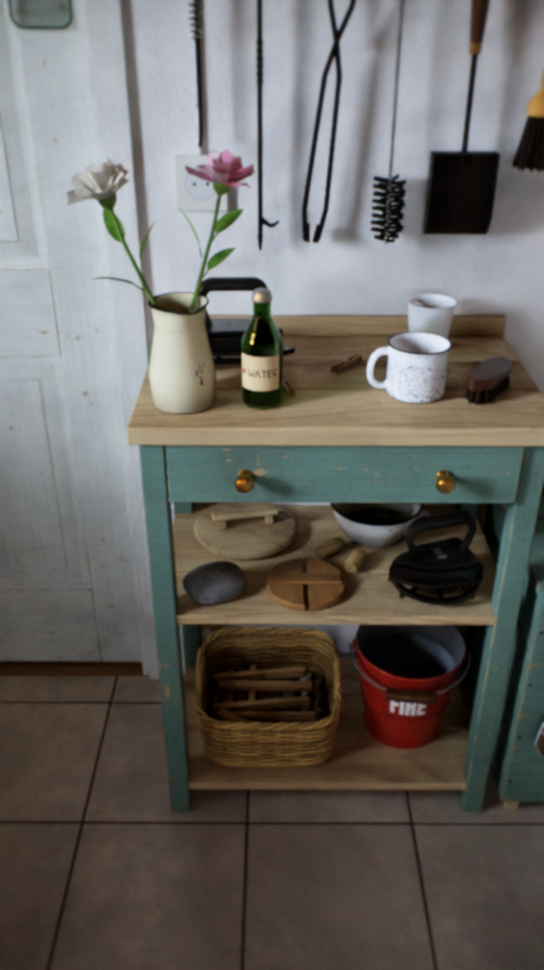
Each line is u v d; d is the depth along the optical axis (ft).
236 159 3.524
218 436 3.721
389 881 4.670
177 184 4.332
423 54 4.067
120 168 3.402
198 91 4.016
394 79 4.123
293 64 4.092
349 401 3.951
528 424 3.738
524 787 4.891
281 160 4.314
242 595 4.468
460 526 5.062
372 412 3.845
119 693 5.939
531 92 4.150
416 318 4.378
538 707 4.568
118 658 6.163
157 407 3.856
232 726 4.832
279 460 3.815
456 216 4.326
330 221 4.469
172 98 4.170
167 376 3.728
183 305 3.823
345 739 5.246
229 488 3.890
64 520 5.582
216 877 4.689
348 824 4.995
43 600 5.895
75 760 5.412
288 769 5.040
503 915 4.496
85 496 5.462
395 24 4.003
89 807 5.095
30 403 5.137
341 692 5.078
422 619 4.329
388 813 5.062
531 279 4.620
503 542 4.162
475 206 4.301
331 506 5.260
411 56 4.071
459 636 5.120
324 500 3.922
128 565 5.740
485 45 4.046
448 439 3.726
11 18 4.050
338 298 4.680
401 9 3.840
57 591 5.855
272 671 5.487
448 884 4.654
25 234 4.640
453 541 4.550
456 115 4.204
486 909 4.525
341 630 5.884
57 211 4.552
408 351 4.061
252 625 5.861
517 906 4.541
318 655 5.637
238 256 4.565
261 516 5.021
